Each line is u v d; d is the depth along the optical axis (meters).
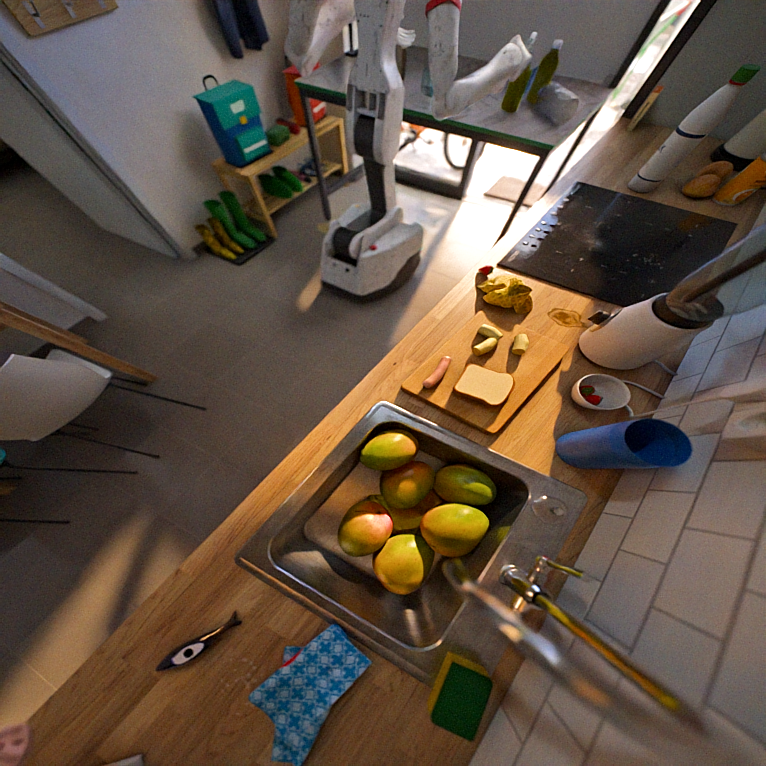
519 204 1.415
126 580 1.244
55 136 1.274
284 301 1.834
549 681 0.375
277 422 1.518
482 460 0.543
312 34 0.957
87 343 1.722
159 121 1.407
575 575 0.364
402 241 1.519
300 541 0.612
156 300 1.845
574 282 0.704
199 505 1.361
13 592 1.231
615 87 1.308
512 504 0.549
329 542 0.642
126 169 1.428
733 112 0.888
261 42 1.408
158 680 0.423
